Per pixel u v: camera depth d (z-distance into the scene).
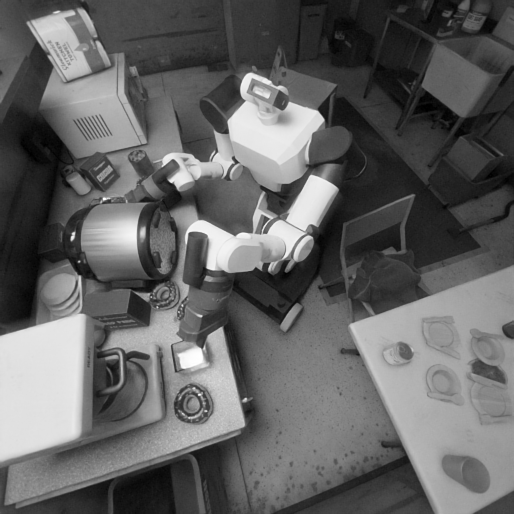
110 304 0.674
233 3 2.878
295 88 0.731
